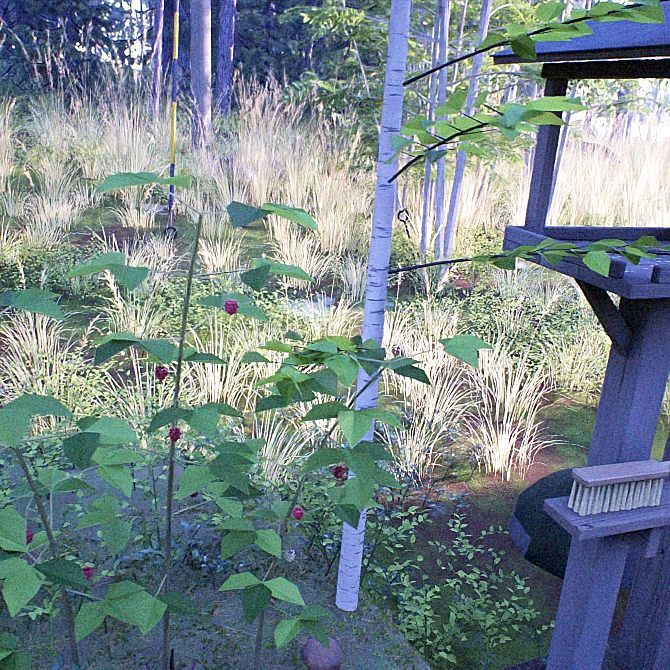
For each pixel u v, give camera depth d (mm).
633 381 1121
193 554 1277
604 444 1189
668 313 1096
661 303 1084
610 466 1107
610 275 939
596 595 1250
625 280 923
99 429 756
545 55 983
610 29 980
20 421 614
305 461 1314
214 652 1170
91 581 1308
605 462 1188
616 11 796
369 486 921
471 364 841
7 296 715
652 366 1120
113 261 741
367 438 1196
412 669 1181
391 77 1040
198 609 1264
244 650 1179
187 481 867
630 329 1121
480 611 1647
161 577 1326
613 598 1268
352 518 992
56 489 922
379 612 1320
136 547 1398
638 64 909
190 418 804
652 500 1127
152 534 1439
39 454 1495
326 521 1381
